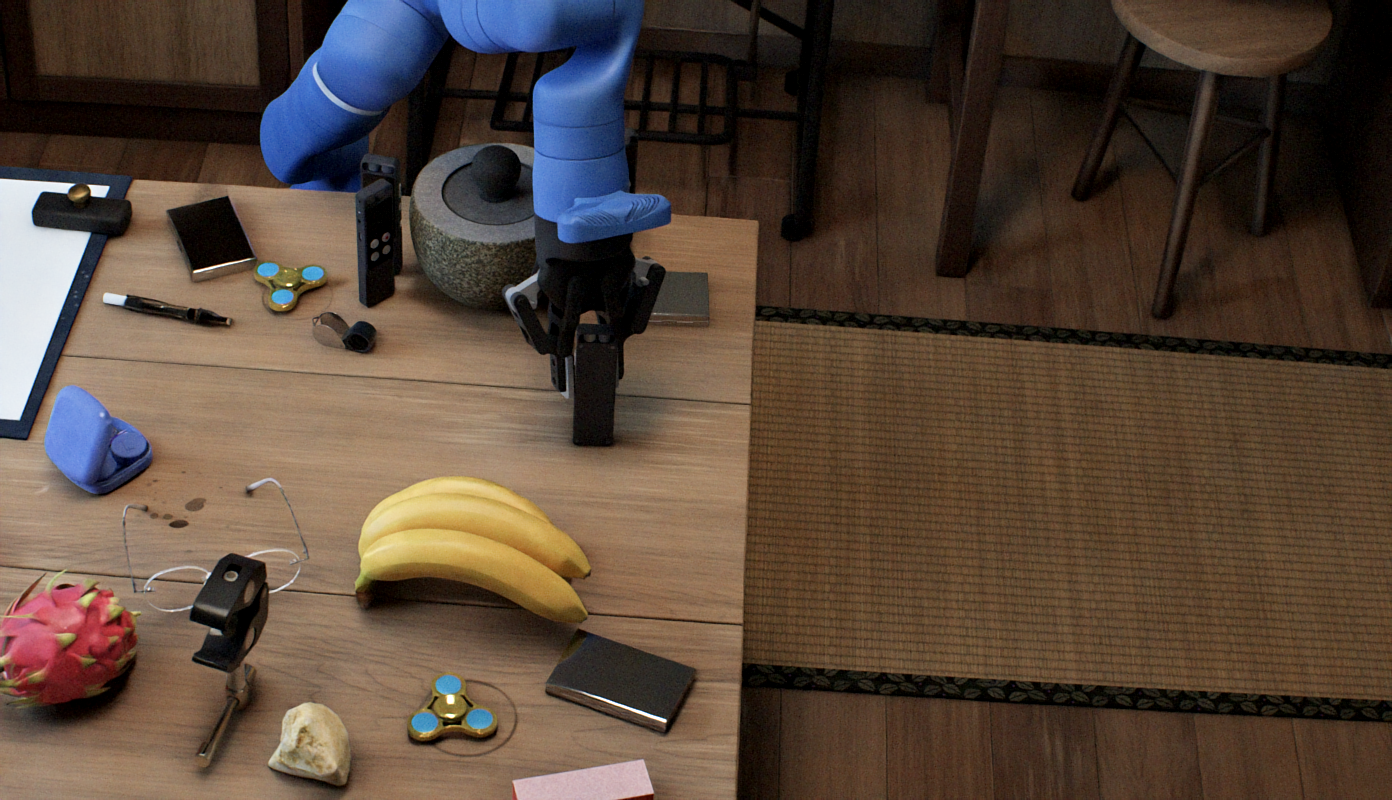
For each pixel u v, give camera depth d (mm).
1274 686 2789
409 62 2046
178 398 2001
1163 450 3077
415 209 2051
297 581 1858
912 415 3097
